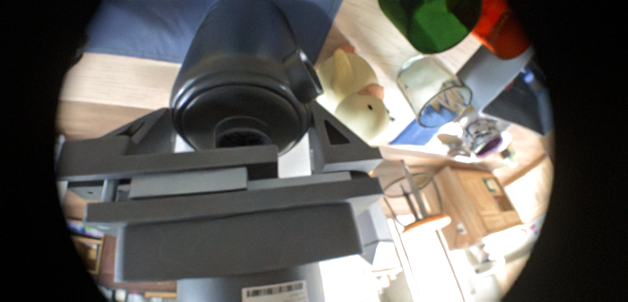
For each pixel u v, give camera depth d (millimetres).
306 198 72
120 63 186
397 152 2094
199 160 74
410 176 2159
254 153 78
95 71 184
